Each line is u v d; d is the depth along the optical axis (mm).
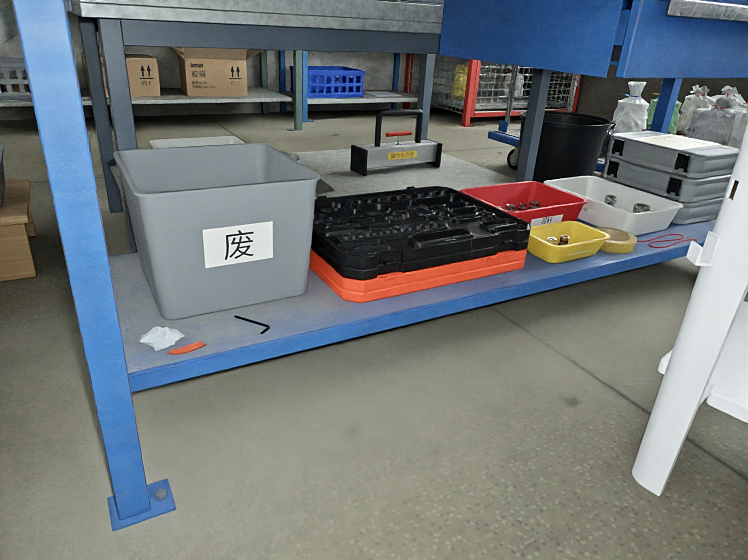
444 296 1015
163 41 1128
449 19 1176
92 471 797
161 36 1122
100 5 1019
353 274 951
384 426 919
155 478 791
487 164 2700
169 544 696
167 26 1121
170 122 3252
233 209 845
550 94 4316
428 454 865
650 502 800
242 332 863
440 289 1041
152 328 860
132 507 719
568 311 1331
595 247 1213
